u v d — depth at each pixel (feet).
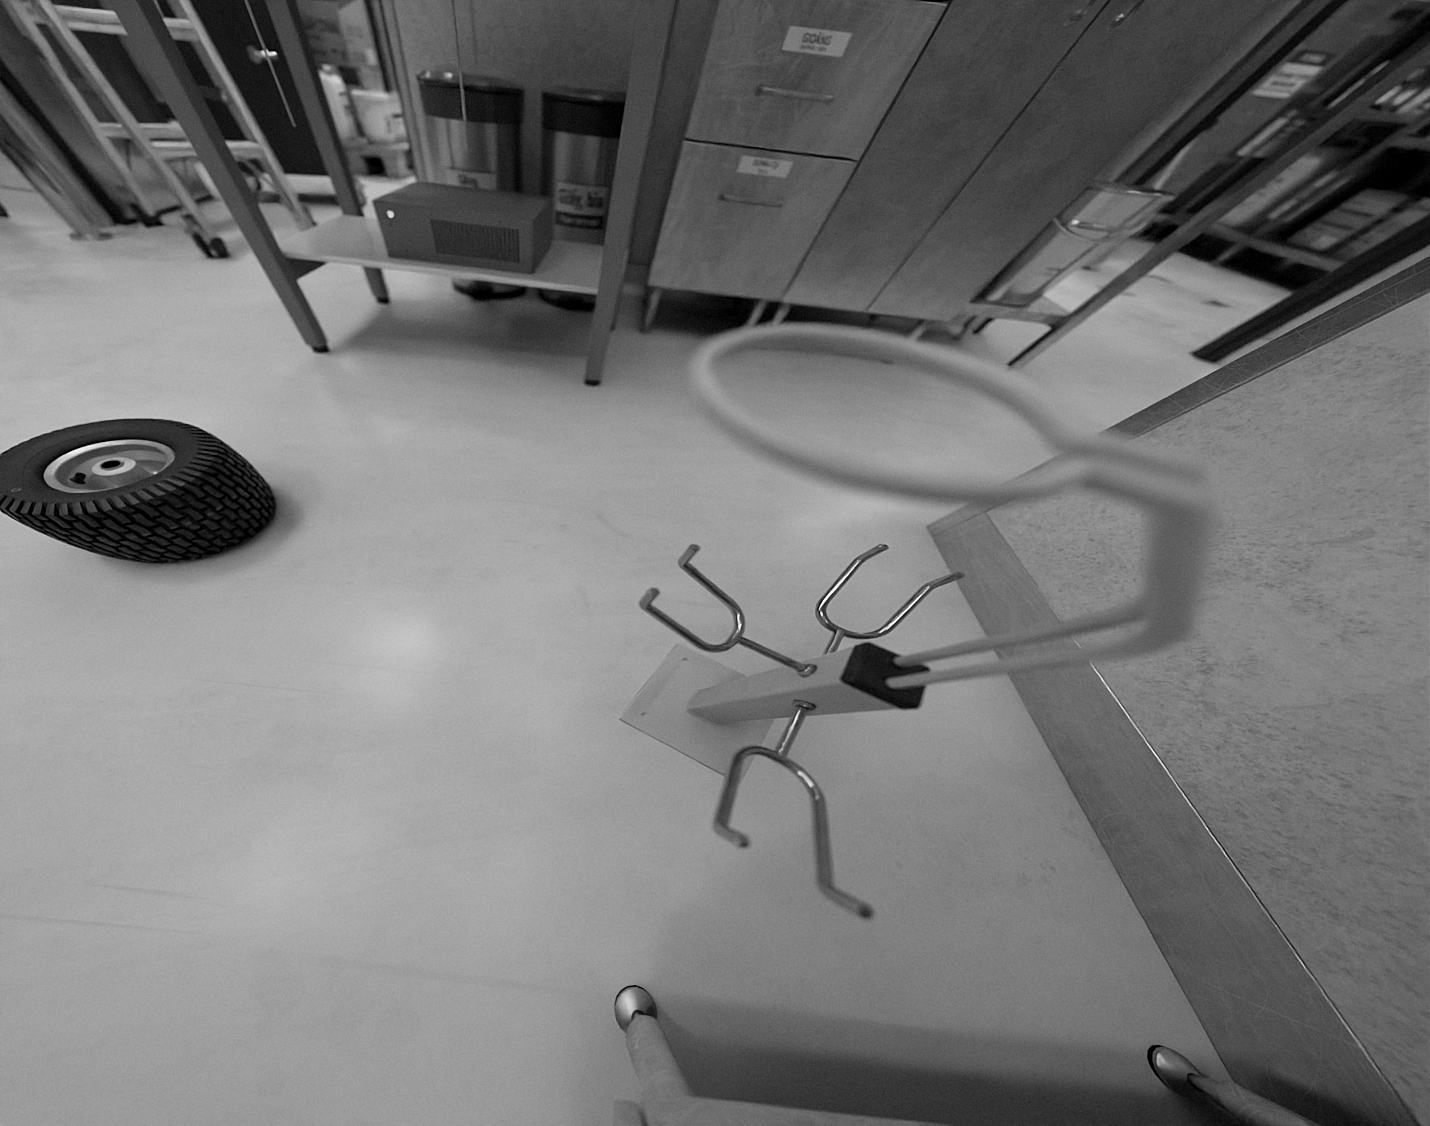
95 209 4.770
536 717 1.681
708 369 0.407
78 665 1.671
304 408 2.915
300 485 2.424
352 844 1.372
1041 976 1.295
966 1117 1.103
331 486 2.438
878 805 1.571
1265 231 7.955
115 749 1.493
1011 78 2.385
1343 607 1.168
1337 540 1.199
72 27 3.297
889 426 3.385
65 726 1.528
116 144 4.768
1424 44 2.150
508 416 3.049
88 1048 1.063
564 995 1.189
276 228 5.414
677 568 2.243
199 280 4.171
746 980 1.238
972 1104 1.118
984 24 2.226
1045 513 1.965
